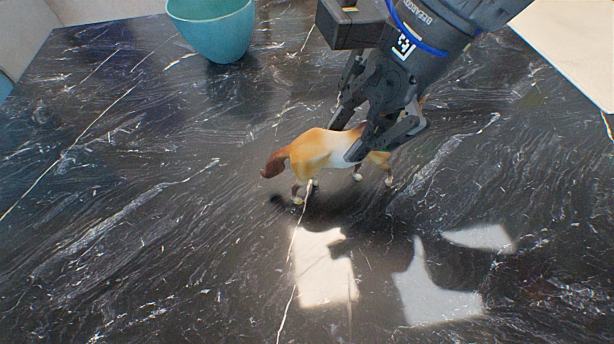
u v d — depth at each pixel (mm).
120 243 417
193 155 505
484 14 201
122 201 459
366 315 344
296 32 716
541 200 415
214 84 617
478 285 355
